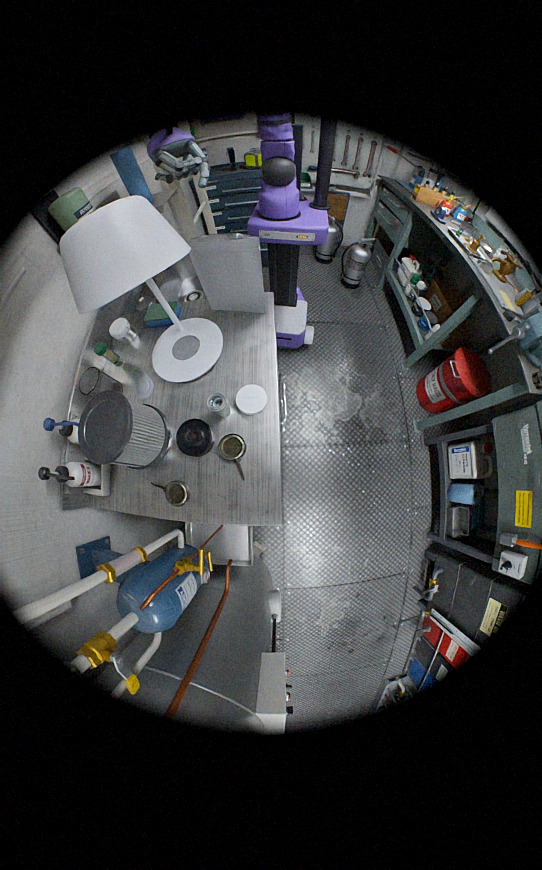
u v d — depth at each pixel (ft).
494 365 3.110
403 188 2.473
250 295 1.402
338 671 2.870
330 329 4.848
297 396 4.518
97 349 1.326
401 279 4.065
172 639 1.039
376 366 4.560
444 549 3.240
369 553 3.668
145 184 1.004
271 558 3.810
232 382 1.494
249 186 2.845
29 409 0.900
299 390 4.544
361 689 2.547
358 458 4.143
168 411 1.481
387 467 4.049
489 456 2.472
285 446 4.303
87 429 0.958
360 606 3.369
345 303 5.022
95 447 0.930
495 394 1.952
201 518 1.300
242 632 1.363
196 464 1.383
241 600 1.853
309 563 3.731
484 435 3.217
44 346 0.977
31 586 0.619
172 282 2.265
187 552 1.462
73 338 1.247
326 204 1.703
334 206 3.934
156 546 1.138
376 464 4.084
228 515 1.296
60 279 0.965
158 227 0.559
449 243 2.020
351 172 2.772
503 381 2.902
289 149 0.914
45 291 0.867
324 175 1.302
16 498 0.732
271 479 1.331
